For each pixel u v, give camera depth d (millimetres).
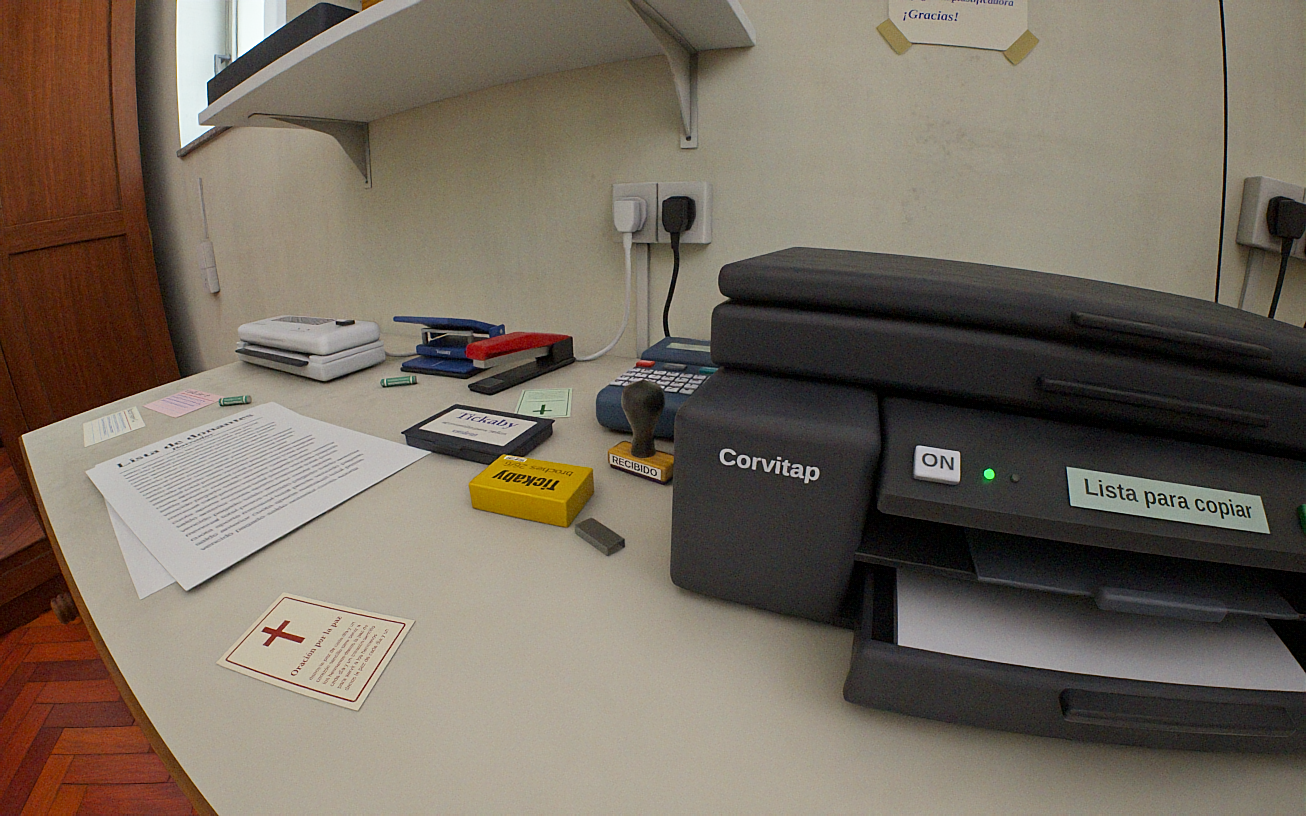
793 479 186
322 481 333
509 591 238
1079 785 116
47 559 886
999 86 387
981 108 403
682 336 635
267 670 173
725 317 229
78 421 442
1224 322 147
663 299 628
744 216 550
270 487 319
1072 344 171
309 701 163
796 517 191
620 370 600
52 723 605
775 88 484
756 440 187
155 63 1020
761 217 543
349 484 331
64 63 727
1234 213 310
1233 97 271
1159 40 291
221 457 361
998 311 178
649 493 330
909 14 395
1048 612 173
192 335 1347
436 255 760
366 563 252
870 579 193
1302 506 99
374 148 743
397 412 472
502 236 696
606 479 349
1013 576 159
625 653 201
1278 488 109
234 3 1010
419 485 337
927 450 162
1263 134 266
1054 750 131
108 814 491
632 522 298
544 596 235
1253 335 129
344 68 458
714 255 581
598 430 430
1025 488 146
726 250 573
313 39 392
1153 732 107
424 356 632
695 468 203
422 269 783
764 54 474
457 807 131
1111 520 129
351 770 138
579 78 567
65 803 470
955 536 191
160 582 213
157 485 306
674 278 557
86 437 395
